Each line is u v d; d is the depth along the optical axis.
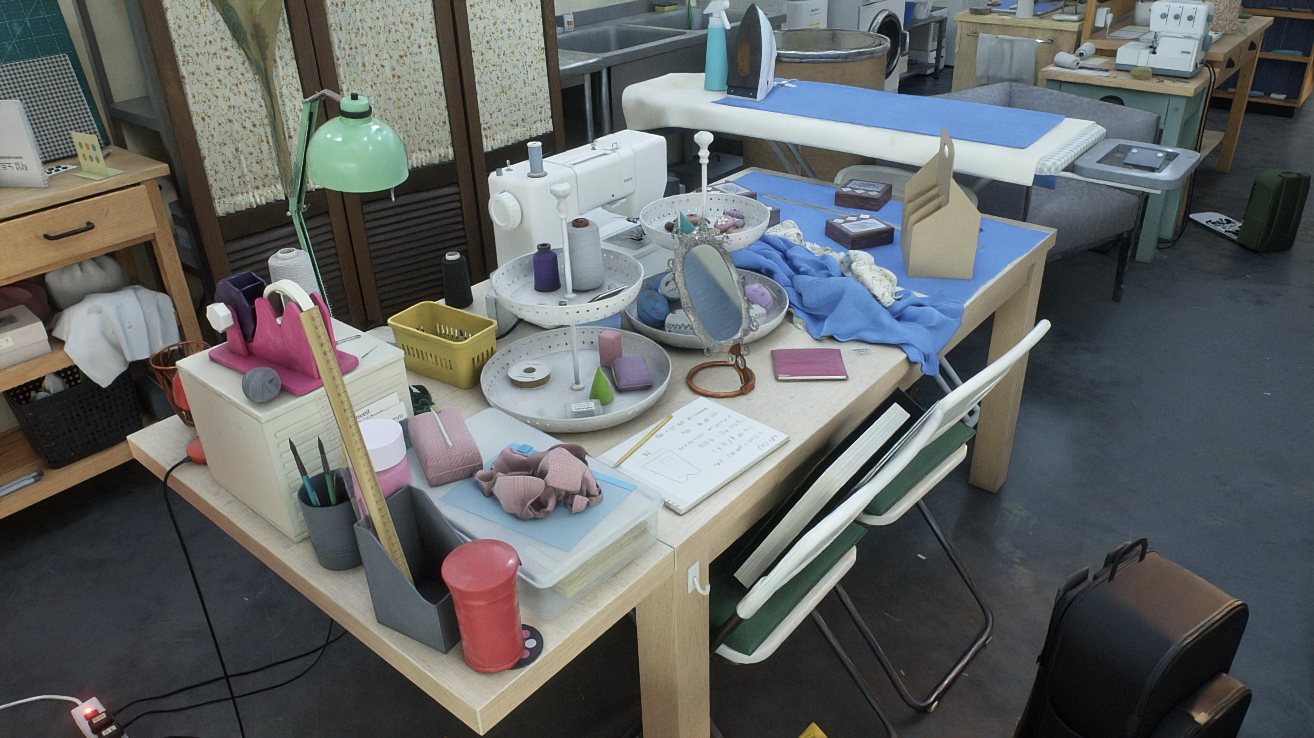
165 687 1.975
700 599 1.341
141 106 2.541
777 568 1.252
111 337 2.374
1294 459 2.585
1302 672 1.912
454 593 0.977
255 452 1.210
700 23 4.327
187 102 2.265
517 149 2.959
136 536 2.437
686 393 1.568
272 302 1.220
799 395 1.551
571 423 1.428
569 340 1.710
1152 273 3.751
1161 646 1.391
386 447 1.075
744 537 1.608
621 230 2.044
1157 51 3.625
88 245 2.232
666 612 1.309
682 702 1.392
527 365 1.621
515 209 1.674
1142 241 3.822
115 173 2.284
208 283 2.584
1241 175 4.845
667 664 1.360
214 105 2.314
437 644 1.060
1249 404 2.849
